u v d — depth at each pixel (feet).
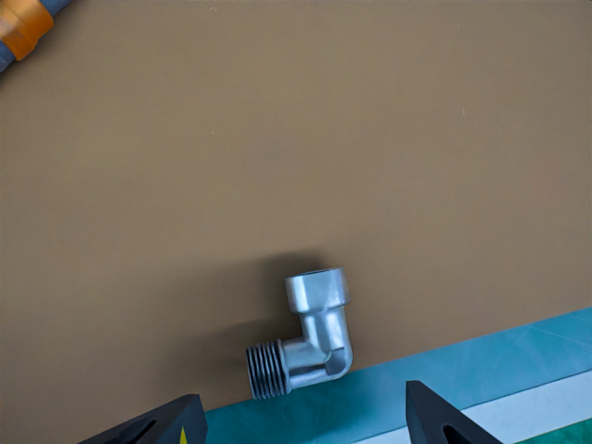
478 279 0.575
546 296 0.582
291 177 0.577
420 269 0.568
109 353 0.491
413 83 0.642
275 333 0.522
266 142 0.585
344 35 0.648
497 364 0.561
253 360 0.454
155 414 0.331
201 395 0.493
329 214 0.571
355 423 0.519
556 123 0.659
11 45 0.509
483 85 0.659
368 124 0.614
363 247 0.565
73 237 0.519
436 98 0.641
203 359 0.503
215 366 0.503
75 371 0.482
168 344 0.502
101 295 0.506
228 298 0.525
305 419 0.512
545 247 0.601
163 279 0.520
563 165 0.641
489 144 0.633
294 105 0.606
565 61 0.693
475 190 0.610
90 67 0.579
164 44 0.603
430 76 0.650
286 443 0.503
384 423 0.523
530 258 0.594
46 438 0.461
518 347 0.571
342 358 0.455
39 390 0.472
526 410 0.551
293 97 0.609
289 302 0.484
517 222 0.606
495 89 0.660
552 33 0.704
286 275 0.542
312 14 0.650
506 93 0.661
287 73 0.618
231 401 0.495
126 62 0.588
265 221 0.556
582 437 3.144
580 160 0.647
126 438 0.304
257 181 0.569
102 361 0.488
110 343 0.494
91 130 0.556
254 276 0.536
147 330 0.503
